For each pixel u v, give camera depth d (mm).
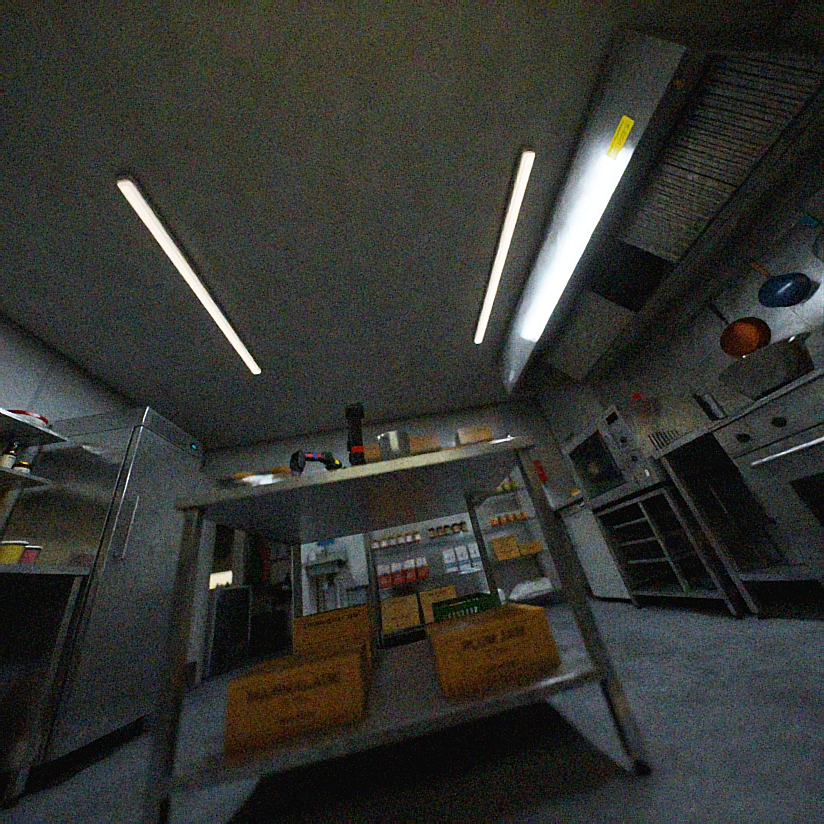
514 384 2807
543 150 1583
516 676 787
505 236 1921
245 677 782
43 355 1950
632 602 2080
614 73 1249
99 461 1793
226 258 1758
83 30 961
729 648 1106
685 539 2234
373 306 2301
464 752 877
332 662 799
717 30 1263
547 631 846
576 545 2736
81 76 1047
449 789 733
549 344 3022
